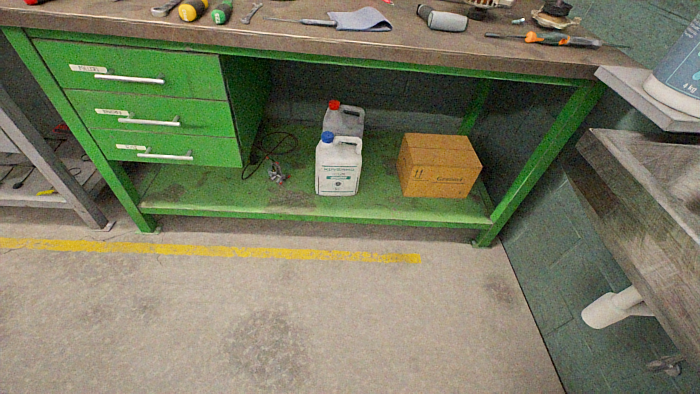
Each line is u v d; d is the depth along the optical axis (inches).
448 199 55.81
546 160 41.95
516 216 55.17
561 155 45.23
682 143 23.69
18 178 49.32
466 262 55.22
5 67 37.09
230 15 30.03
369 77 60.36
